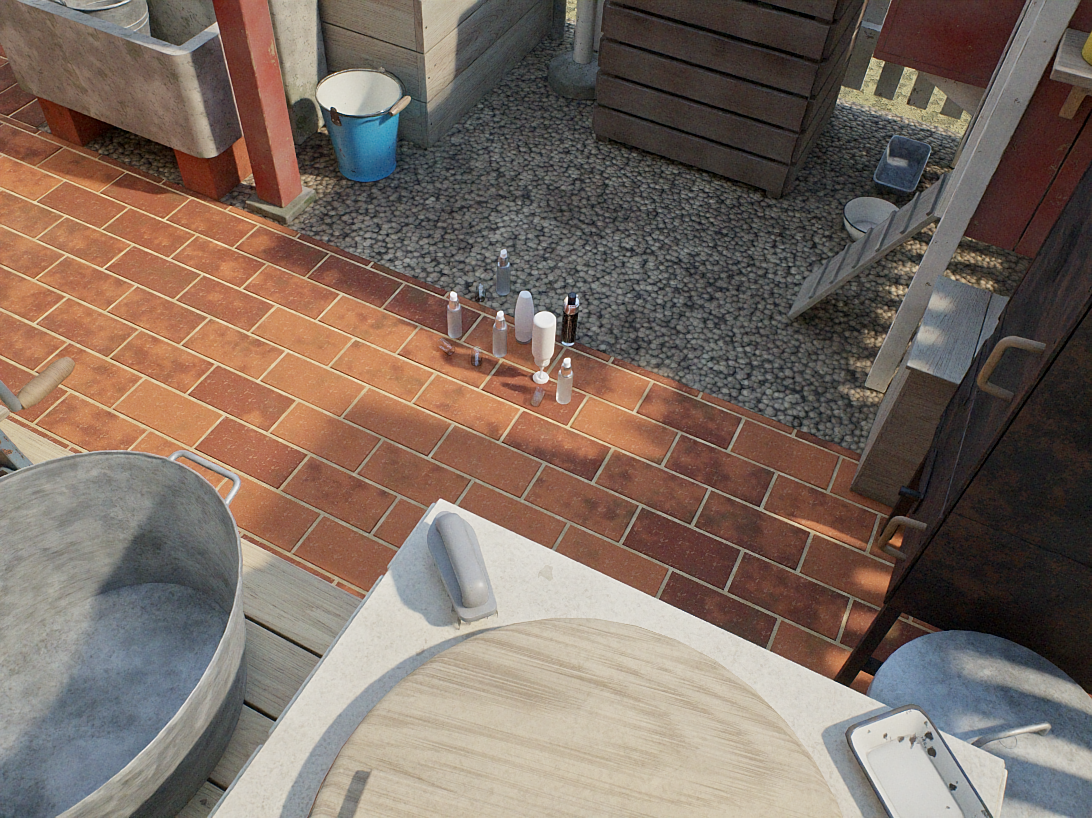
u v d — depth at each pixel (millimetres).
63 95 2585
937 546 1373
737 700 892
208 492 1054
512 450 2122
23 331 2293
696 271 2539
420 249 2548
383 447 2113
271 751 879
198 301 2384
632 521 2018
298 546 1944
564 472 2094
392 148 2688
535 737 861
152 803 964
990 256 2631
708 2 2431
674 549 1974
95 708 1108
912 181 2836
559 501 2040
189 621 1183
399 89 2628
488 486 2061
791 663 958
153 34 2727
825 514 2048
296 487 2034
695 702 889
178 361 2252
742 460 2133
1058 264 1248
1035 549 1284
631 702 886
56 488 1079
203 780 1062
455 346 2322
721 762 854
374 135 2593
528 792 830
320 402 2190
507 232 2609
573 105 3028
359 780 830
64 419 2126
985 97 2012
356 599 1226
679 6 2475
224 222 2585
